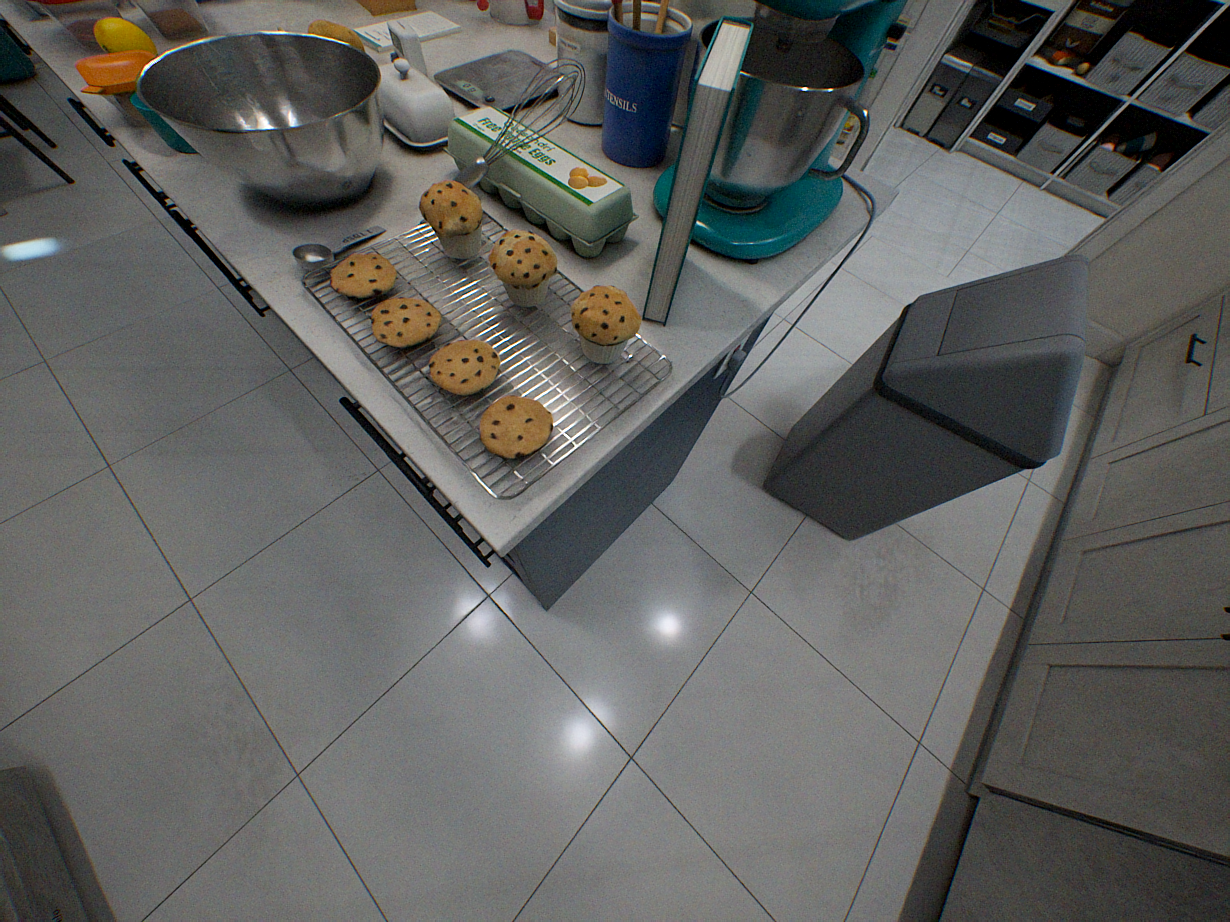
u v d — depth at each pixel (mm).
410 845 926
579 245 526
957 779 1087
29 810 843
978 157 2836
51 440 1290
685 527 1351
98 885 853
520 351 439
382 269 465
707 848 972
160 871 871
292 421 1399
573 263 541
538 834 956
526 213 556
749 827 998
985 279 898
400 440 395
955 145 2800
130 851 880
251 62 524
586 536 830
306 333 445
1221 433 1152
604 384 450
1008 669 1228
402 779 979
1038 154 2617
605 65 645
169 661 1047
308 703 1032
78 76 640
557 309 474
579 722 1068
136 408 1368
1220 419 1178
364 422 516
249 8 812
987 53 2721
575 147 680
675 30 582
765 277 565
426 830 941
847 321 1911
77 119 2089
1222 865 623
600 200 495
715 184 529
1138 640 936
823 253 604
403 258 515
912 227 2349
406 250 523
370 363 434
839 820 1021
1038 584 1366
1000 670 1229
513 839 948
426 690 1069
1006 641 1272
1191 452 1186
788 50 449
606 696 1101
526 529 375
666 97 591
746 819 1005
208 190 541
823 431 1099
